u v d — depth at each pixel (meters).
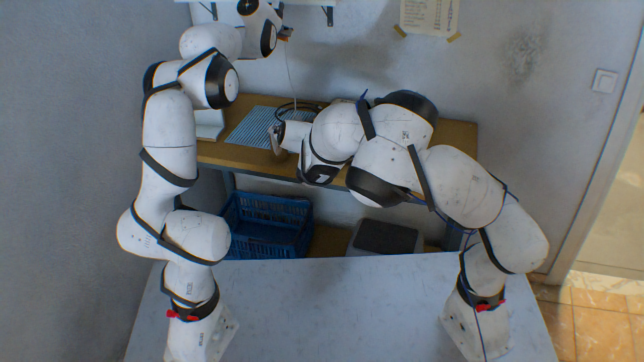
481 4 1.392
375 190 0.716
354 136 0.772
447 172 0.689
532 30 1.384
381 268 1.234
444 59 1.562
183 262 0.870
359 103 0.774
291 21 1.657
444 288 1.166
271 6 1.305
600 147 1.552
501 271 0.864
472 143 1.553
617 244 2.238
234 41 0.991
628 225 2.349
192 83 0.863
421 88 1.666
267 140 1.608
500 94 1.572
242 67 1.858
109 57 1.359
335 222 2.275
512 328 1.047
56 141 1.204
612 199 2.543
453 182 0.691
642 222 2.358
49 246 1.231
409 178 0.723
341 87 1.774
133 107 1.531
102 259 1.487
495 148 1.720
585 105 1.475
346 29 1.610
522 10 1.354
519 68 1.485
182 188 0.853
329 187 1.475
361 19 1.567
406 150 0.716
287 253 2.102
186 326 0.990
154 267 1.261
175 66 0.879
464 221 0.775
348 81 1.747
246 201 2.198
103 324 1.526
